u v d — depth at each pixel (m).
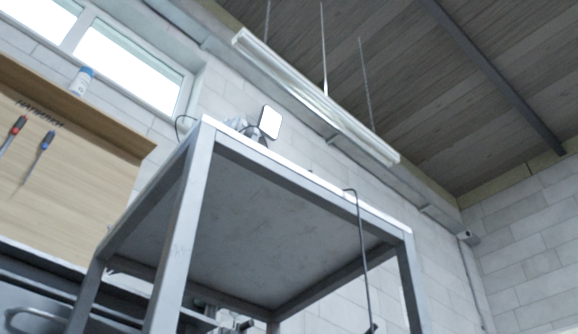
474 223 4.675
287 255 0.904
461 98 4.028
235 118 1.176
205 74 2.872
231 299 1.021
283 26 3.569
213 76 2.923
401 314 3.044
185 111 2.766
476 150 4.476
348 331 2.571
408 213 3.947
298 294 1.016
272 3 3.439
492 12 3.447
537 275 3.944
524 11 3.433
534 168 4.469
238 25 3.517
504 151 4.476
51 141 1.776
